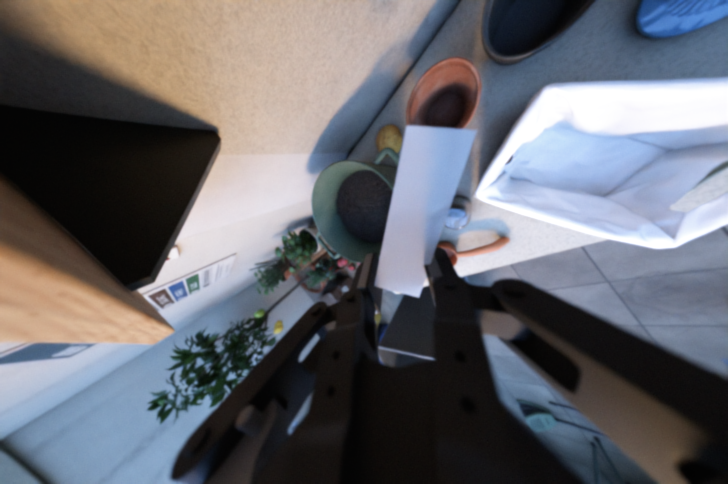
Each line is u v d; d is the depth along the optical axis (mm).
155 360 1244
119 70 147
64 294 59
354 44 253
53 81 136
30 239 53
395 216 79
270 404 59
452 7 322
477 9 299
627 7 246
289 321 1880
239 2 155
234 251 644
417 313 1057
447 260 86
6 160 123
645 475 1417
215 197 334
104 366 902
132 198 149
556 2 261
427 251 81
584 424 1470
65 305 64
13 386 512
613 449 1446
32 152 131
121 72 148
